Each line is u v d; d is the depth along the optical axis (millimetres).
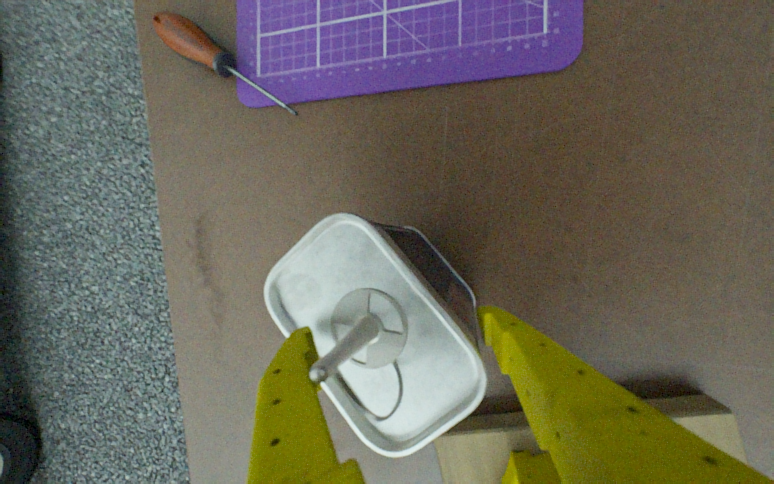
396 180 199
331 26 207
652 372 164
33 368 1329
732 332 156
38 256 1324
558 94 175
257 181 225
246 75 224
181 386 244
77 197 1256
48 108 1296
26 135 1337
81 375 1252
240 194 229
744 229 154
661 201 163
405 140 197
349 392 66
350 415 93
